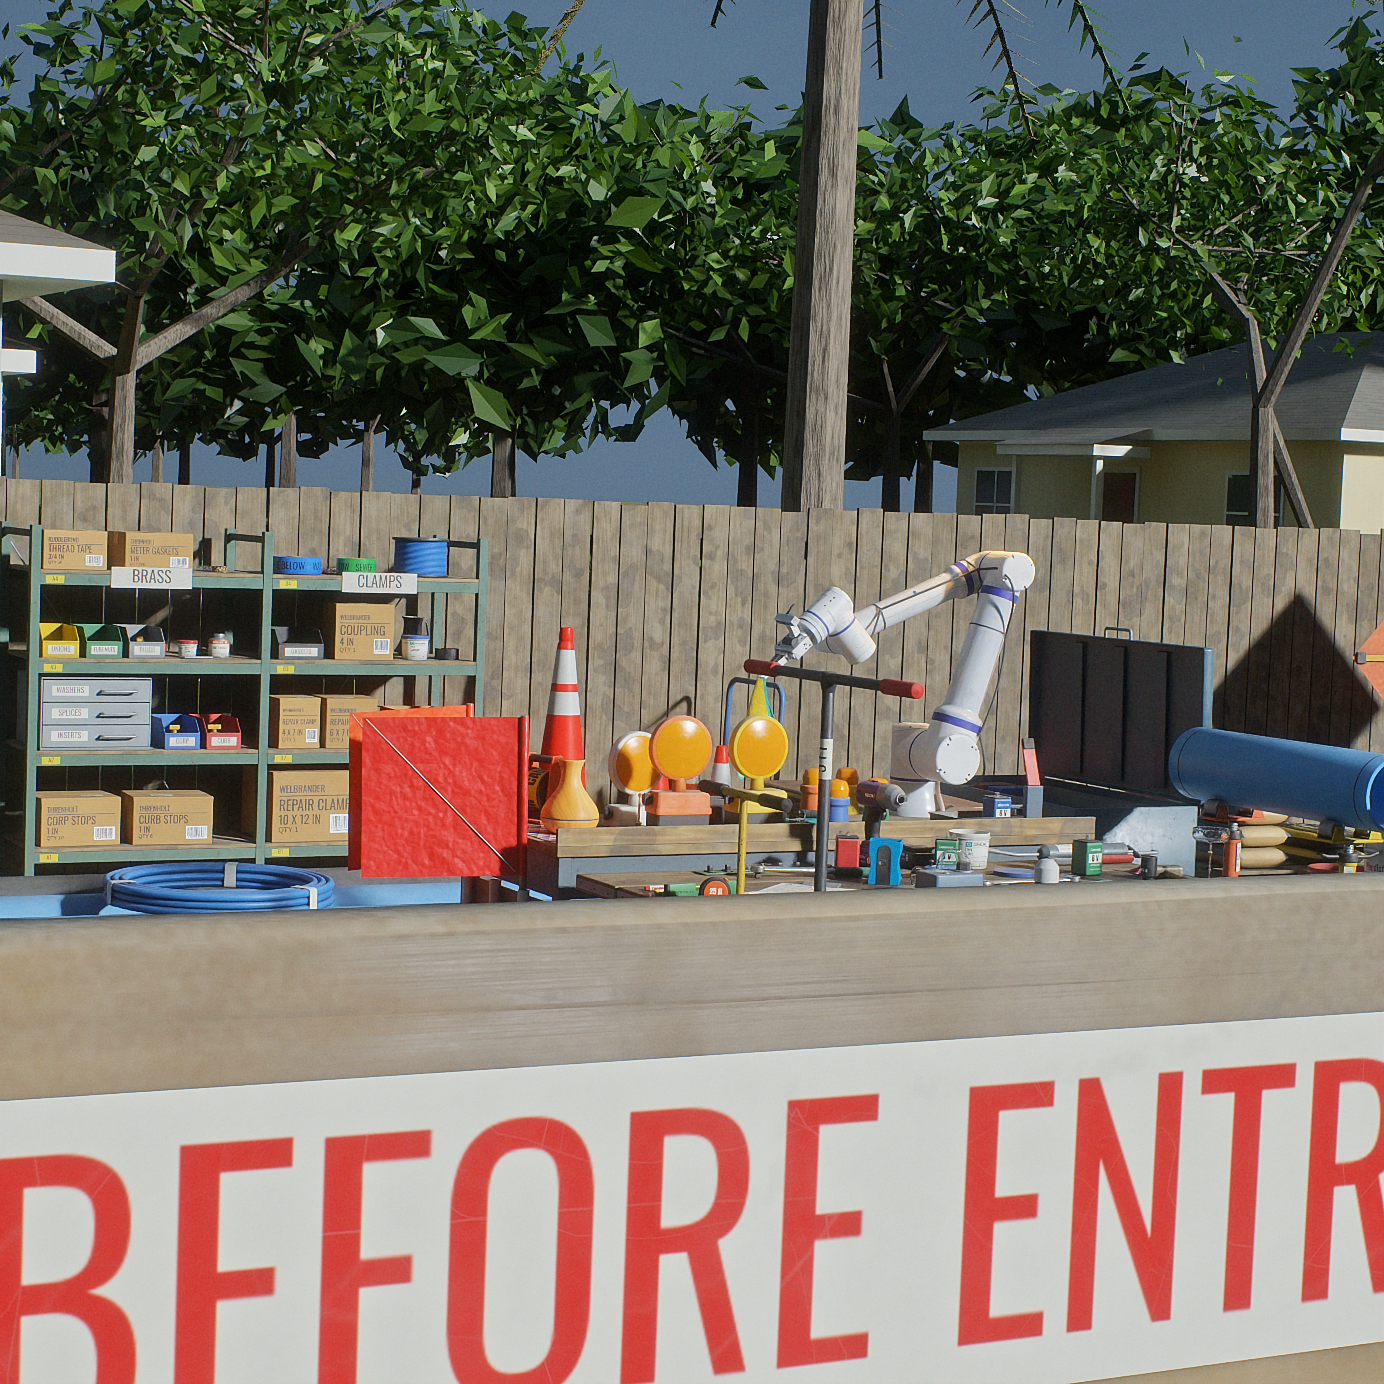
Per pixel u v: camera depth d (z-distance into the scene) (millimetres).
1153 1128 314
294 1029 267
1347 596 15201
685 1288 288
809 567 13642
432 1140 274
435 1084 273
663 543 13265
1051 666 12305
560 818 7861
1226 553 14800
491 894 7950
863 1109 296
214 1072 263
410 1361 275
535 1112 279
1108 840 11139
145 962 260
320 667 11839
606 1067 282
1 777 11764
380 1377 273
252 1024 265
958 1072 302
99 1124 258
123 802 11752
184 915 270
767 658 13576
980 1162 304
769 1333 293
